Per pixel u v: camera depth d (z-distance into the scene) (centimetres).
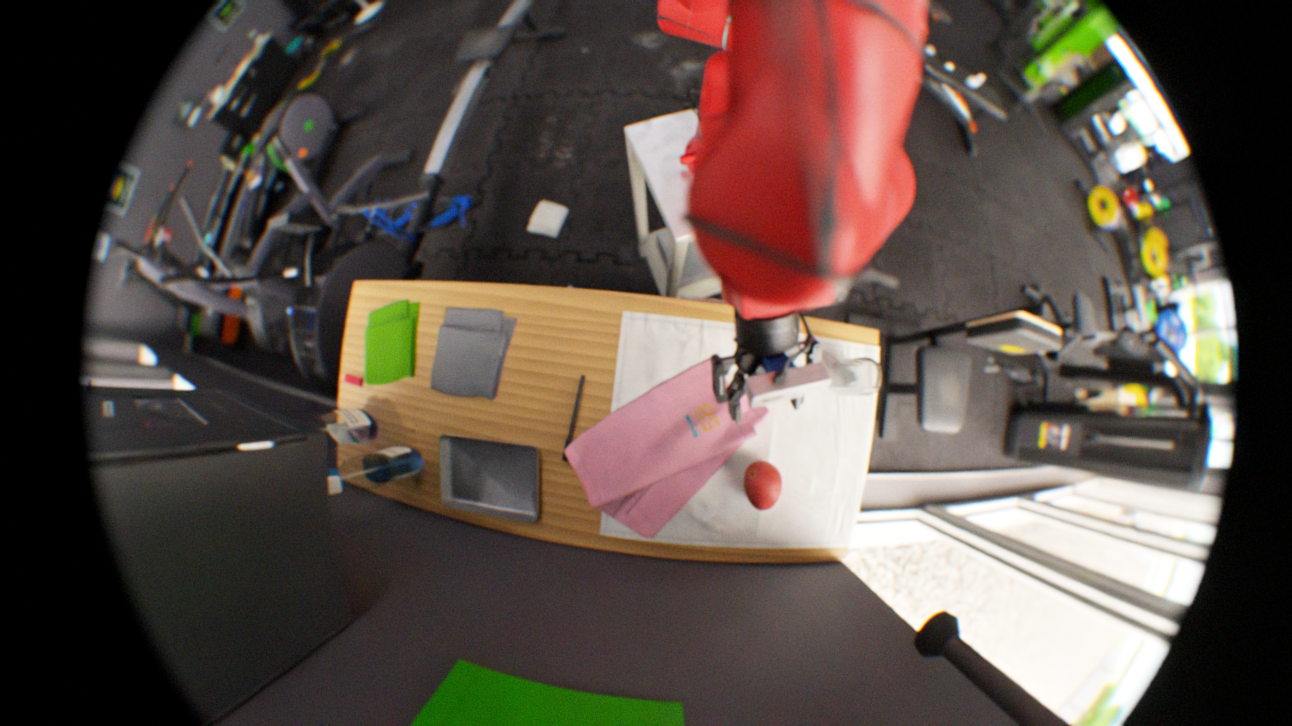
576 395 61.9
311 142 130.6
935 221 155.4
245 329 153.0
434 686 20.9
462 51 113.2
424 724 15.2
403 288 62.6
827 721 21.4
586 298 62.5
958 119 148.5
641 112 156.8
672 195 67.8
